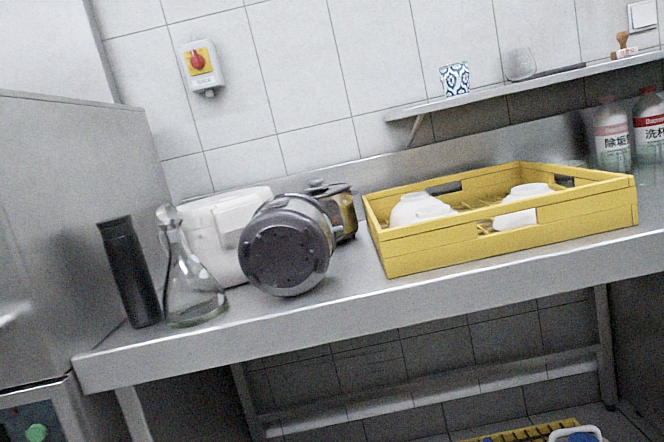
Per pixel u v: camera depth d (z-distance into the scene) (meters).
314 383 1.552
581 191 0.809
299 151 1.394
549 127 1.366
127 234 0.867
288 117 1.373
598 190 0.809
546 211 0.816
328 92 1.360
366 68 1.347
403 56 1.341
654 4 1.311
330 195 1.118
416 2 1.311
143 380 0.764
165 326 0.868
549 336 1.525
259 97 1.361
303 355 1.531
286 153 1.395
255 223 0.813
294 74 1.348
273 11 1.313
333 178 1.391
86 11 1.269
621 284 1.344
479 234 0.991
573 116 1.360
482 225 1.024
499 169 1.288
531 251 0.816
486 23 1.324
